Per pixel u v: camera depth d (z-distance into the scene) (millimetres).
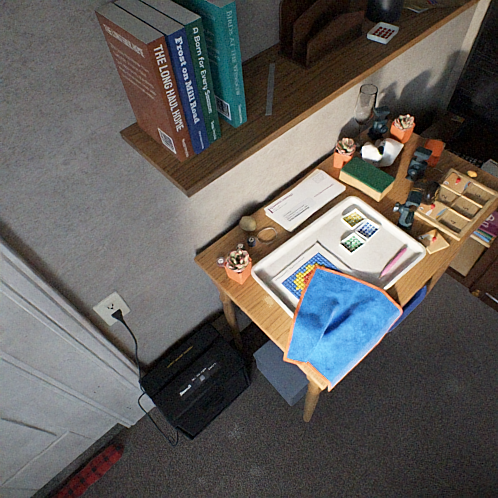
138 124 711
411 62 1346
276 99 740
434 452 1443
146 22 519
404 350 1661
